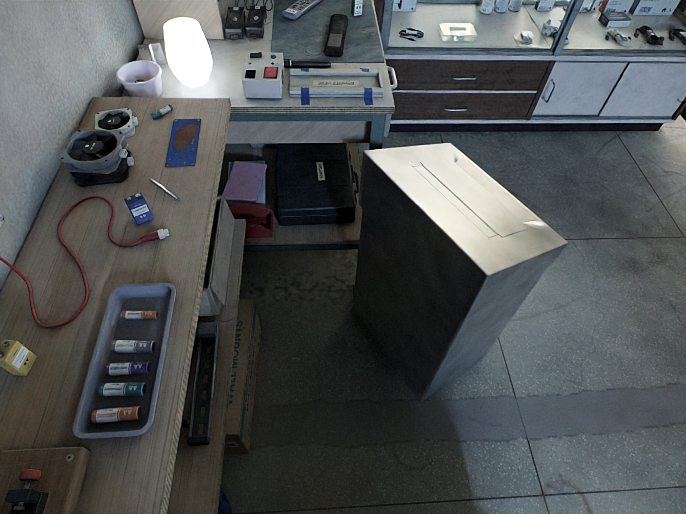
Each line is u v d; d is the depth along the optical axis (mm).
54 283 604
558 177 2044
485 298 908
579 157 2135
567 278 1705
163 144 782
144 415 504
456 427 1354
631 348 1539
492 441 1334
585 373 1476
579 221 1885
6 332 559
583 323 1590
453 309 977
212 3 1046
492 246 878
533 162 2099
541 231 985
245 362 1240
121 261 631
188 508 765
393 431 1339
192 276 621
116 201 698
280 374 1430
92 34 863
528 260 891
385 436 1330
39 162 687
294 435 1320
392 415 1367
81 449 462
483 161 2088
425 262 972
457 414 1378
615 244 1817
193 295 602
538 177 2038
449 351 1098
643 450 1337
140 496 458
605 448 1336
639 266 1755
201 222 680
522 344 1530
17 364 509
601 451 1330
